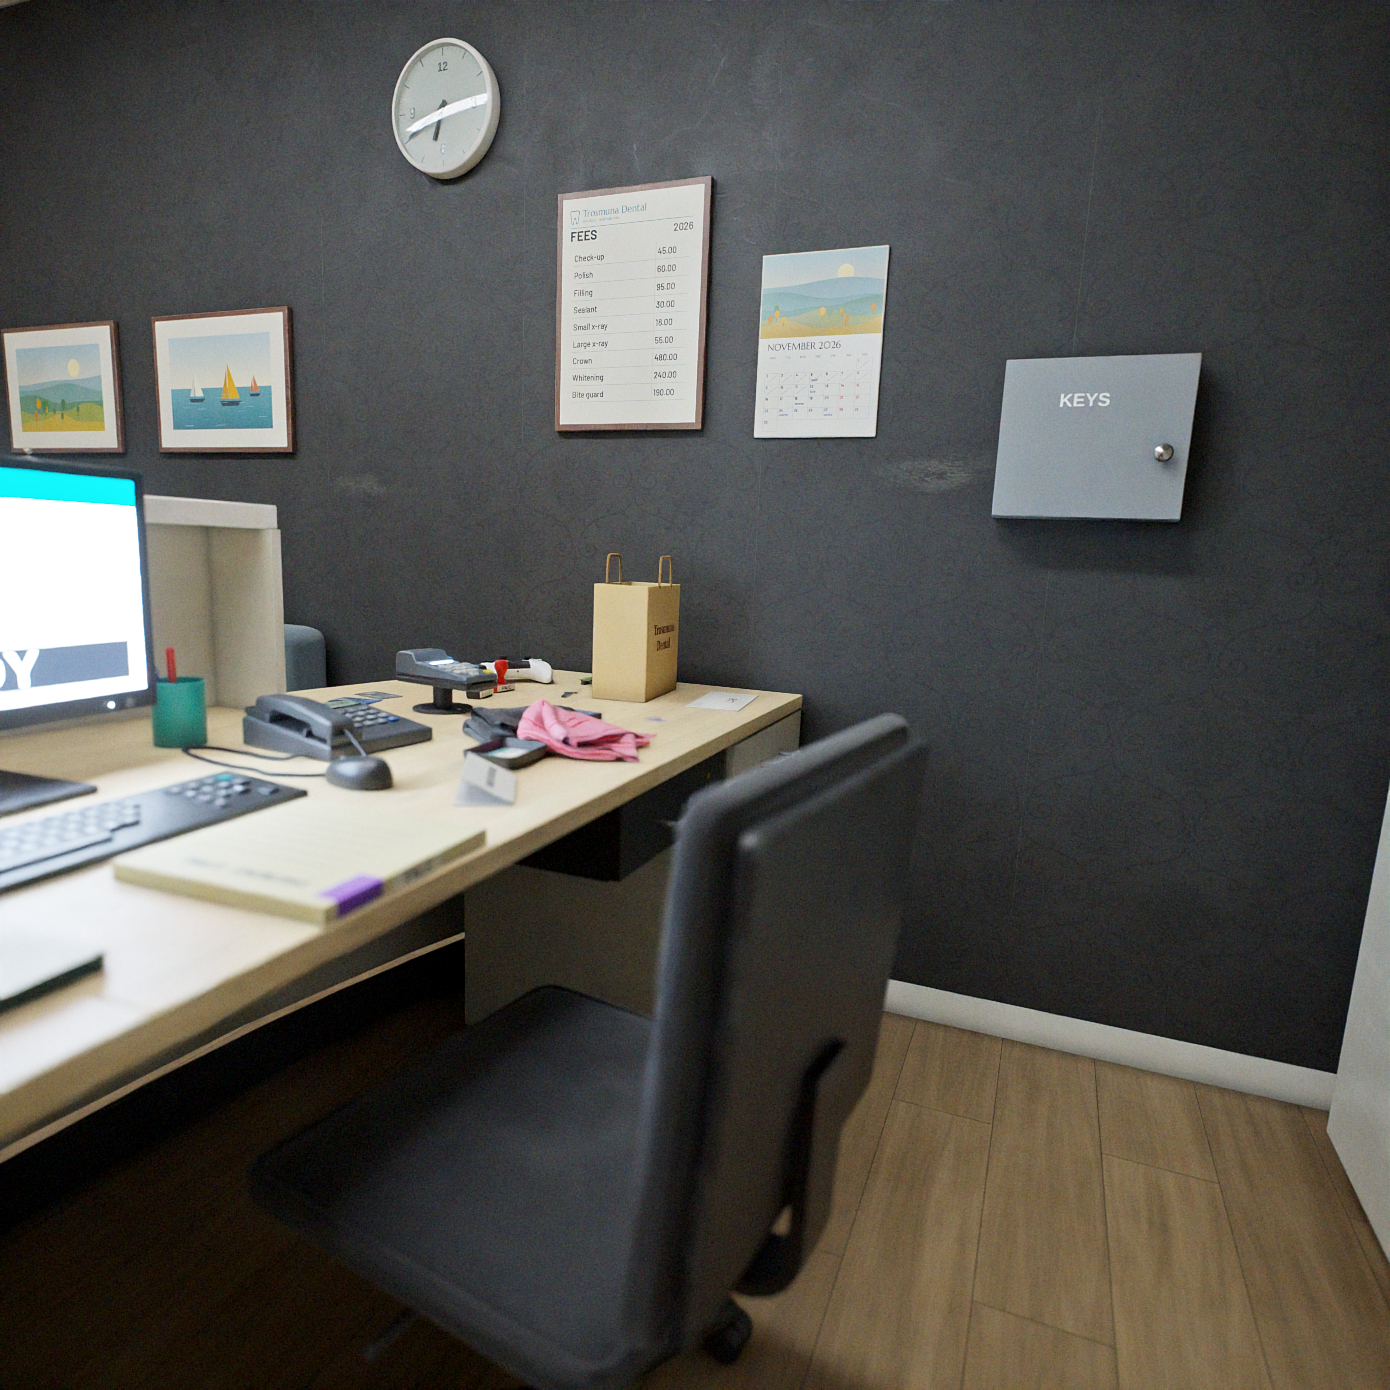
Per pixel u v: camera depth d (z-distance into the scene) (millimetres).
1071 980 1937
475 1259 741
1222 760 1767
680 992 580
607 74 2034
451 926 2166
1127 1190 1528
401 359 2354
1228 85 1607
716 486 2078
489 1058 1028
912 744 860
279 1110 1643
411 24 2202
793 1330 1223
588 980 1825
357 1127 892
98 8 2570
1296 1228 1456
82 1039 544
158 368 2658
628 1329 642
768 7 1883
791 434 1988
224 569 1553
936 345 1855
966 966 2020
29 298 2849
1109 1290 1314
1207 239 1652
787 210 1928
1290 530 1669
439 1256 745
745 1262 709
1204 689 1761
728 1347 1156
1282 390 1642
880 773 756
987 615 1894
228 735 1380
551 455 2228
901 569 1947
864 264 1878
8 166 2799
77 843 830
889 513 1939
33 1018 565
